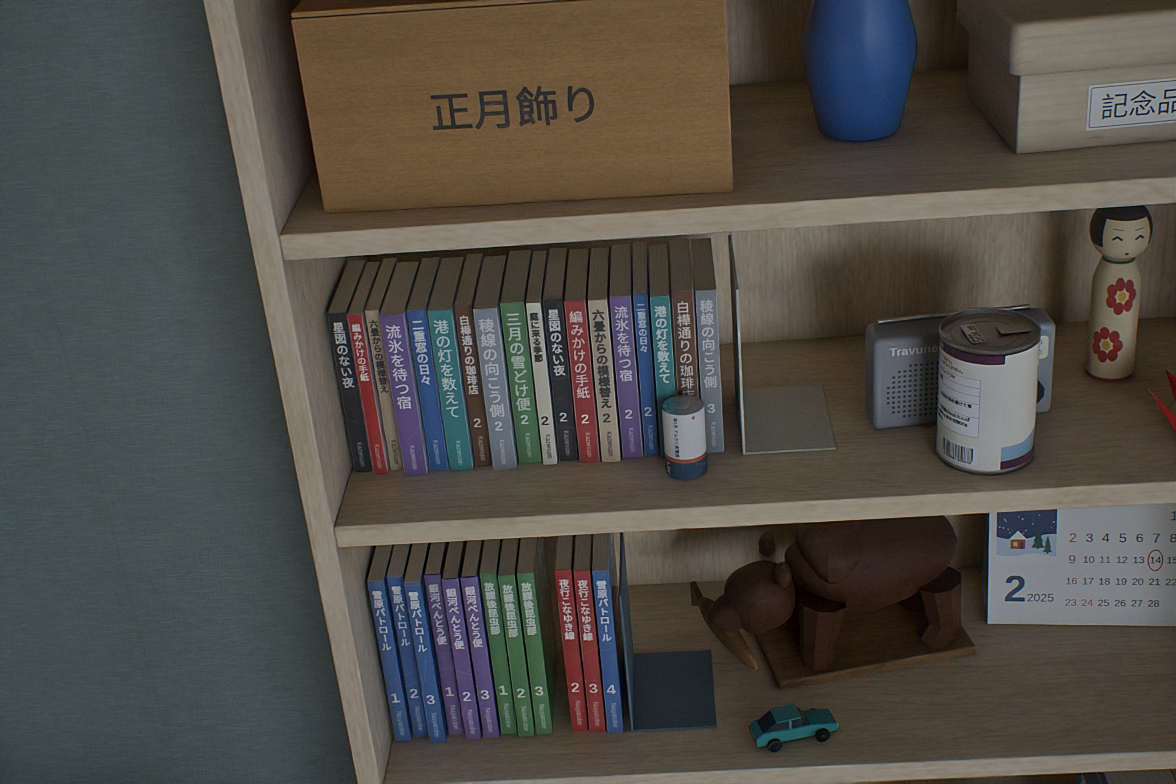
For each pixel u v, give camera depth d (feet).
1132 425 4.177
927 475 4.038
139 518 5.226
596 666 4.477
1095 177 3.580
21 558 5.315
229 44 3.441
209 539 5.259
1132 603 4.803
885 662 4.716
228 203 4.687
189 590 5.360
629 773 4.423
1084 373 4.450
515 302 4.029
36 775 5.772
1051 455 4.076
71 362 4.954
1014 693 4.593
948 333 3.978
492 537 4.050
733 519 4.006
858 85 3.799
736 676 4.764
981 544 5.121
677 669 4.806
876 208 3.598
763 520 4.005
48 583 5.361
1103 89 3.681
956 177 3.649
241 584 5.343
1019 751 4.375
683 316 4.039
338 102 3.631
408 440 4.194
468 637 4.470
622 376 4.118
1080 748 4.366
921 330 4.157
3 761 5.744
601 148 3.646
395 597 4.399
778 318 4.755
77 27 4.446
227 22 3.418
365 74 3.596
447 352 4.079
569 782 4.435
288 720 5.619
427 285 4.171
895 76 3.804
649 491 4.078
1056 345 4.613
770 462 4.158
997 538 4.812
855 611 4.949
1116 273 4.249
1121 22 3.578
